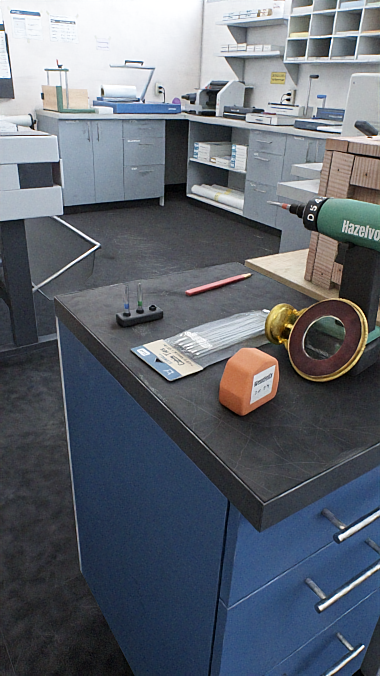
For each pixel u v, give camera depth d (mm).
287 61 4048
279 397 613
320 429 559
